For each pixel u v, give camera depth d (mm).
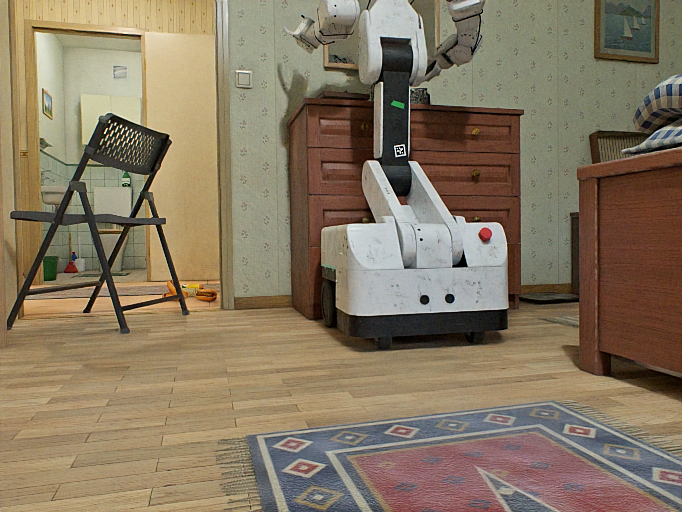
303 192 2223
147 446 862
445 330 1571
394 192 1925
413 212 1898
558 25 2934
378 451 816
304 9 2572
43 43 5213
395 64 1859
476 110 2287
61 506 670
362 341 1704
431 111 2247
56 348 1662
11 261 2178
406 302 1540
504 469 747
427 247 1566
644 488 685
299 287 2365
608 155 3005
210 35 4246
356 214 2178
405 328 1544
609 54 2999
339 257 1660
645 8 3059
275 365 1399
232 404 1079
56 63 5671
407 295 1541
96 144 1939
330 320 1924
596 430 890
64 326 2091
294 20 2561
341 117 2148
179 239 4259
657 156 1065
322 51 2599
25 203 4068
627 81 3059
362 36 1901
